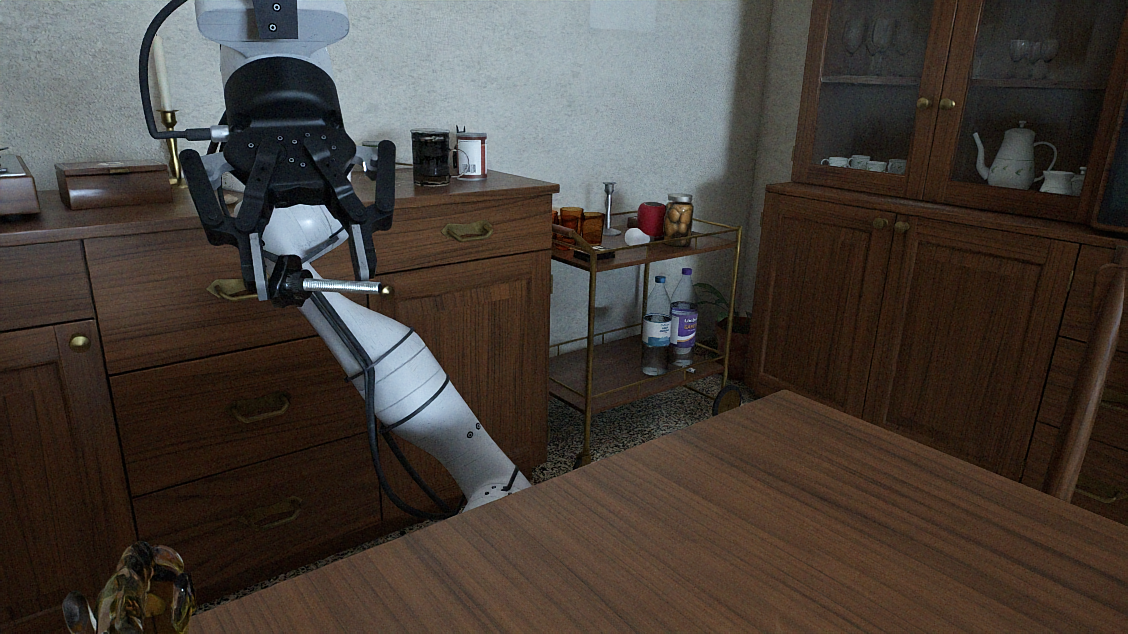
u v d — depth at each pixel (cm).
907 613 50.2
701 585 52.5
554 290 246.5
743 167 289.7
